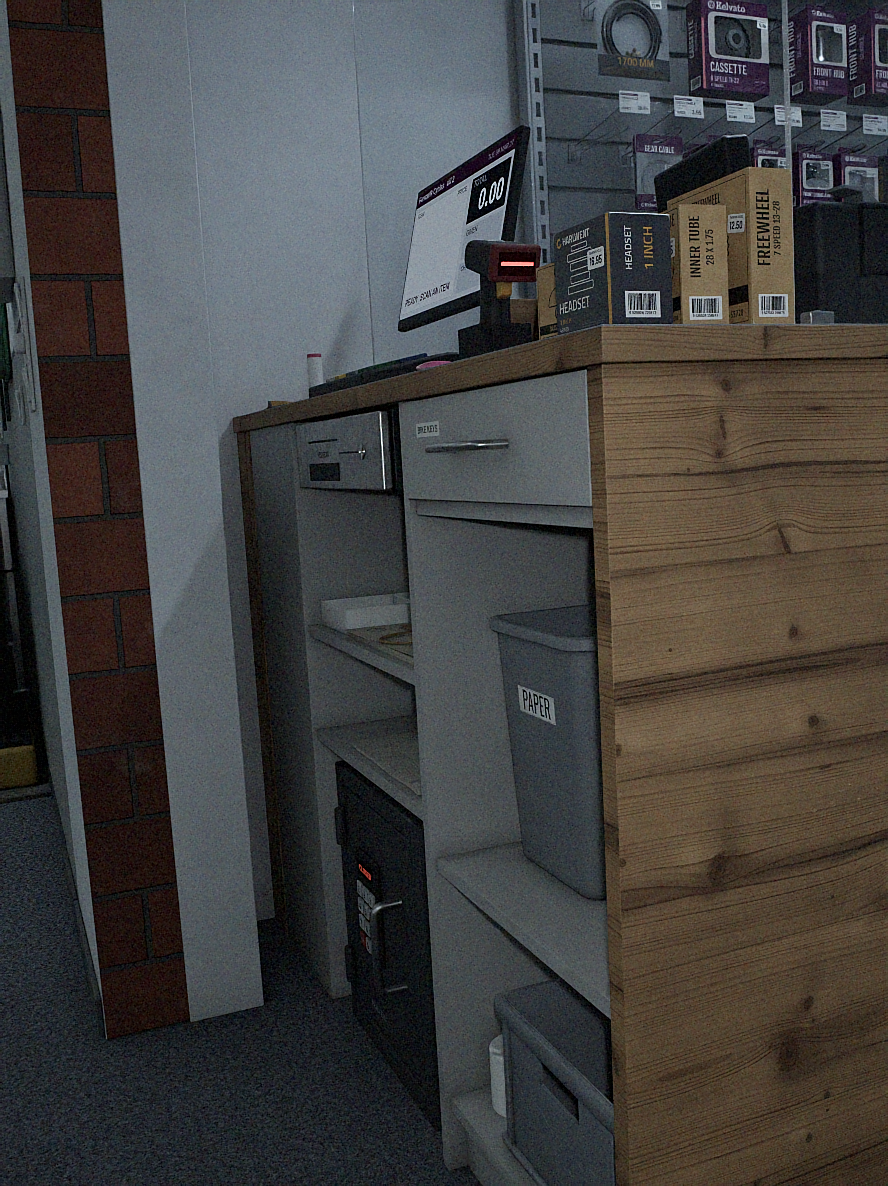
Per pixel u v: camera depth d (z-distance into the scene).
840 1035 1.068
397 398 1.318
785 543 0.983
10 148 1.886
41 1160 1.522
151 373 1.762
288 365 2.218
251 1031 1.852
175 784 1.841
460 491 1.187
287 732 2.056
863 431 1.005
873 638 1.034
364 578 1.896
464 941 1.432
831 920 1.049
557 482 0.984
